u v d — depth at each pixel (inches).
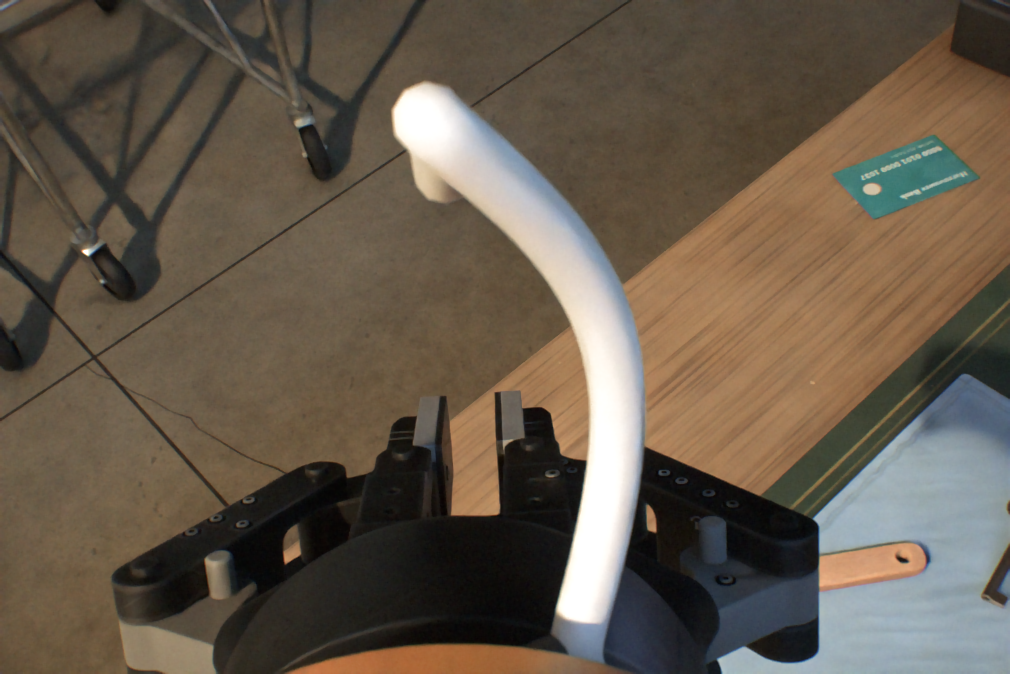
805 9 87.67
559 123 82.78
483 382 68.59
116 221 81.87
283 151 84.57
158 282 77.40
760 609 8.05
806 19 86.88
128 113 89.79
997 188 32.60
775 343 30.06
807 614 8.25
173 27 96.63
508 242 75.78
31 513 66.54
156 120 88.79
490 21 91.71
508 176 3.81
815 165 34.08
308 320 73.52
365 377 69.95
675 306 31.28
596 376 4.62
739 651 24.82
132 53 94.93
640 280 32.04
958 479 26.82
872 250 31.70
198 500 65.68
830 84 81.84
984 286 30.41
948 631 24.55
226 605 8.37
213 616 8.23
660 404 29.27
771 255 32.03
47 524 65.91
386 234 77.67
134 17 98.31
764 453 27.97
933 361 29.08
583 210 76.83
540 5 92.25
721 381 29.50
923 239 31.72
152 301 76.32
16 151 78.92
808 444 27.98
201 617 8.23
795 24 86.67
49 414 71.15
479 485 28.38
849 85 81.52
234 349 72.71
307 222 79.38
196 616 8.25
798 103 80.98
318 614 5.82
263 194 81.80
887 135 34.51
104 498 66.58
